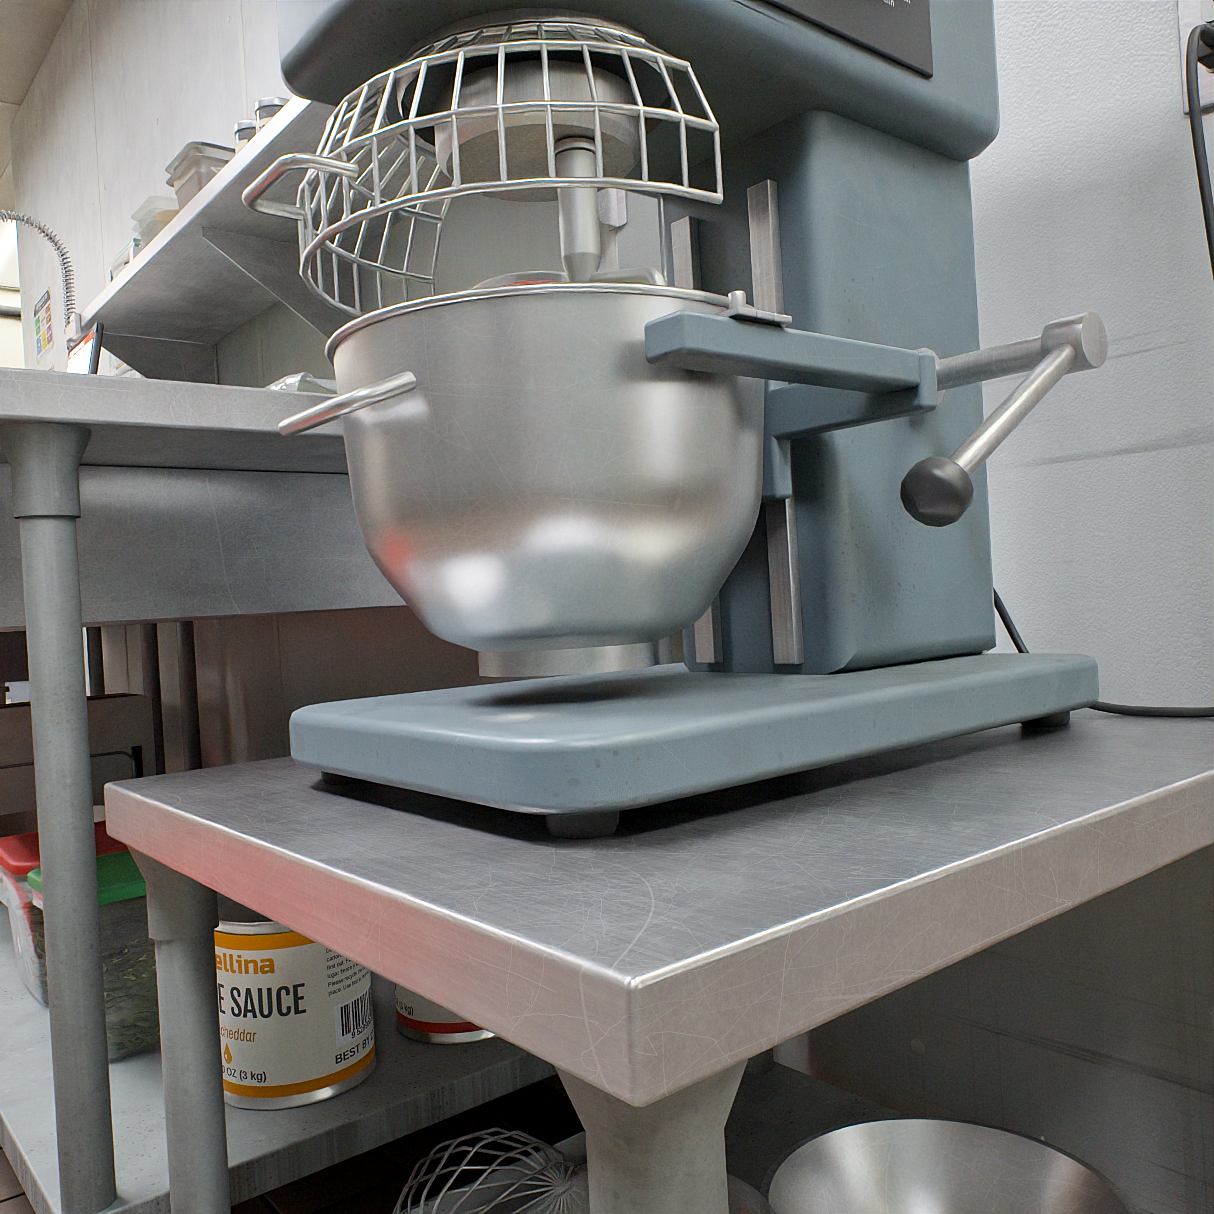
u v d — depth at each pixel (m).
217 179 1.661
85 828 0.844
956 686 0.653
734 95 0.697
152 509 1.073
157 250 1.908
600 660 0.622
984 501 0.834
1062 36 0.919
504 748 0.496
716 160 0.560
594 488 0.550
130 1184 0.877
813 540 0.733
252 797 0.672
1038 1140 0.793
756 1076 1.116
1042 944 0.973
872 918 0.384
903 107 0.742
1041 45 0.934
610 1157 0.350
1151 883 0.894
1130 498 0.893
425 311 0.554
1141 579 0.889
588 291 0.539
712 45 0.638
